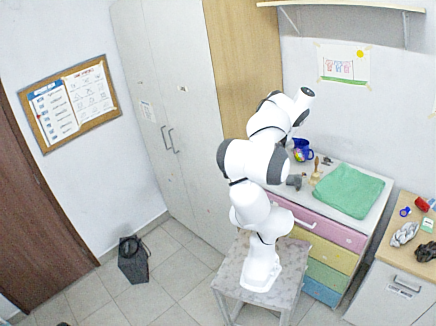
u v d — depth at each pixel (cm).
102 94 167.1
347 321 134.0
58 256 172.9
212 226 182.2
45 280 166.5
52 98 140.7
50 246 165.9
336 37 108.5
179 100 133.3
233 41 108.1
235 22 105.1
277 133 71.2
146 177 219.7
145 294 178.0
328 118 136.4
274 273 103.8
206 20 93.9
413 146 103.2
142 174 215.7
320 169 136.8
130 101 186.7
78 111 157.6
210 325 151.6
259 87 131.4
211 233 190.4
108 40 156.7
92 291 181.1
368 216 102.2
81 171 173.1
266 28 121.0
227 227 165.0
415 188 110.7
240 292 102.7
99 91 164.6
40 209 154.3
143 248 204.9
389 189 113.0
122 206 209.3
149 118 172.0
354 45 103.7
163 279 189.5
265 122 69.3
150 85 148.9
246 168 67.7
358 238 100.3
